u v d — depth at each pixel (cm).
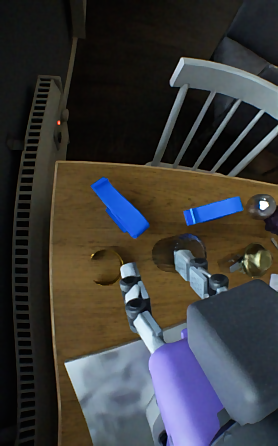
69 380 31.8
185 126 132.8
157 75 133.7
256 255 41.8
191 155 130.6
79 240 35.8
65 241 35.2
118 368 33.0
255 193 47.7
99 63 122.8
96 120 116.8
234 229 44.6
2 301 42.4
